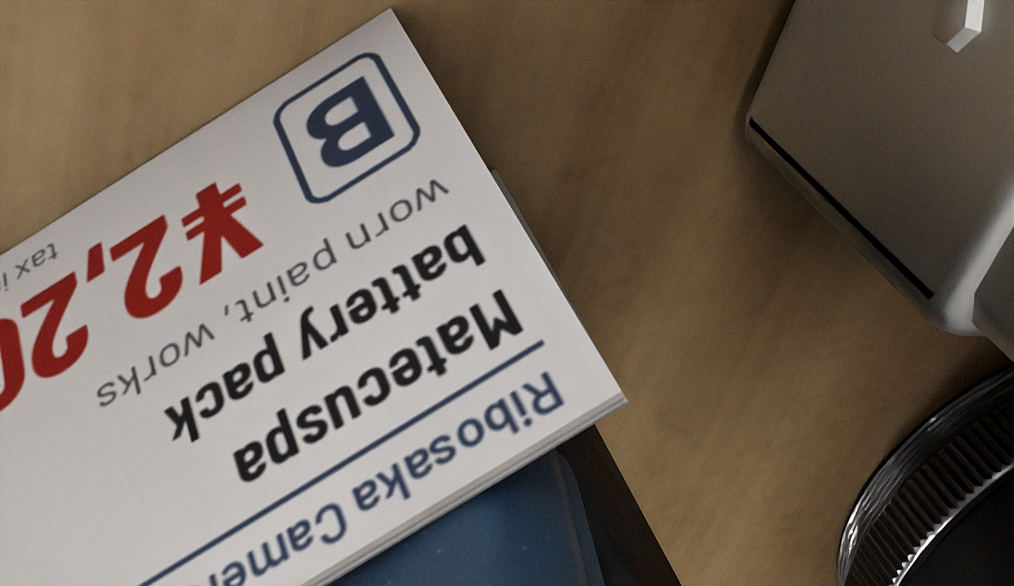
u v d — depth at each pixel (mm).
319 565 65
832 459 138
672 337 118
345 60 87
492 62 94
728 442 131
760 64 102
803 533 145
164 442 74
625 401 63
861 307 124
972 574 125
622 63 98
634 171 105
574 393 64
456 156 77
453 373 68
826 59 89
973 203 74
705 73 101
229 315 78
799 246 116
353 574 65
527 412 65
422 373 69
